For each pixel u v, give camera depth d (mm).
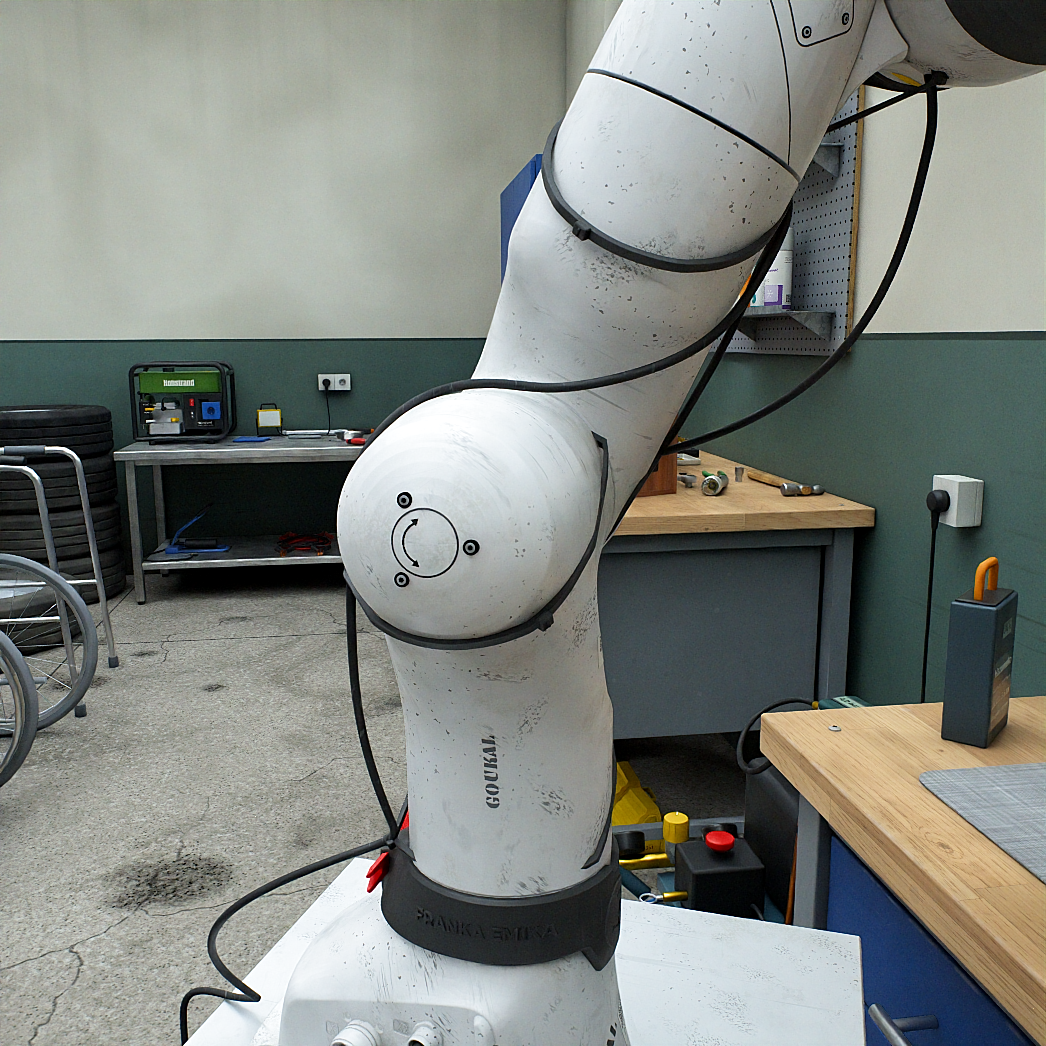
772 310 2302
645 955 682
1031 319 1639
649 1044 596
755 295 2499
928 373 1946
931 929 689
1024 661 1685
